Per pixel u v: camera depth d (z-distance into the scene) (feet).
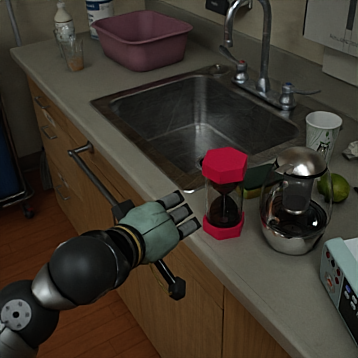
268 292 2.502
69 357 5.525
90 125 4.138
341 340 2.234
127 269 1.777
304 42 4.315
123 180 4.097
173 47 5.091
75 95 4.671
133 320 5.931
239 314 2.967
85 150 4.578
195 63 5.225
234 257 2.729
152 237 1.908
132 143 3.834
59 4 5.691
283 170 2.339
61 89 4.809
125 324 5.886
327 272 2.413
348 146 3.486
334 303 2.389
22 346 1.527
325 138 3.273
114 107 4.560
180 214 2.098
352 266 2.207
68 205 6.746
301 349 2.211
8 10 7.032
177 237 1.984
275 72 4.722
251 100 4.400
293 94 4.471
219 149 2.735
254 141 4.533
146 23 5.796
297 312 2.384
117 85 4.824
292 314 2.376
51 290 1.583
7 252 7.061
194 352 4.032
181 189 3.292
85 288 1.584
